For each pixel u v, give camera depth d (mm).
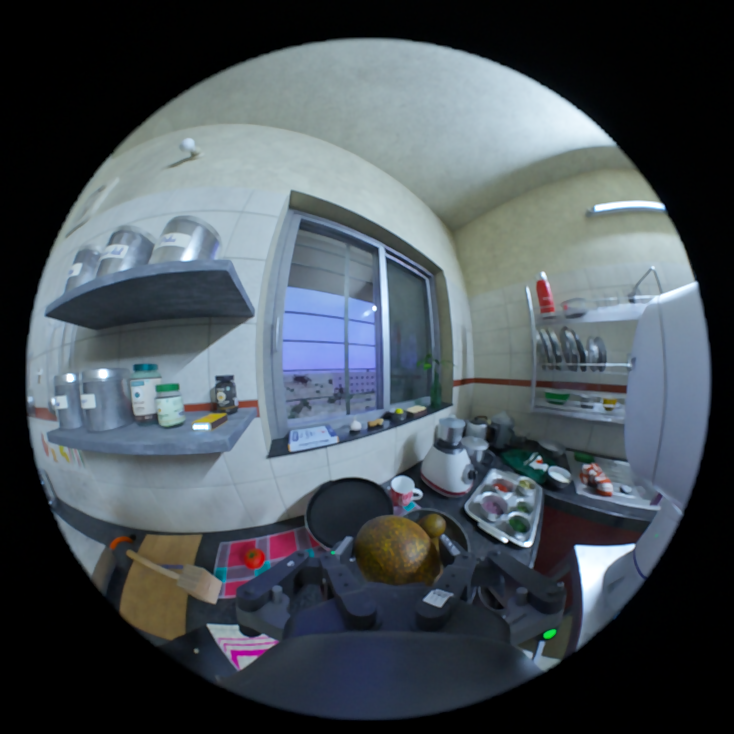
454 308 811
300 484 353
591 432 288
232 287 152
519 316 673
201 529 163
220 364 243
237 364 266
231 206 168
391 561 58
